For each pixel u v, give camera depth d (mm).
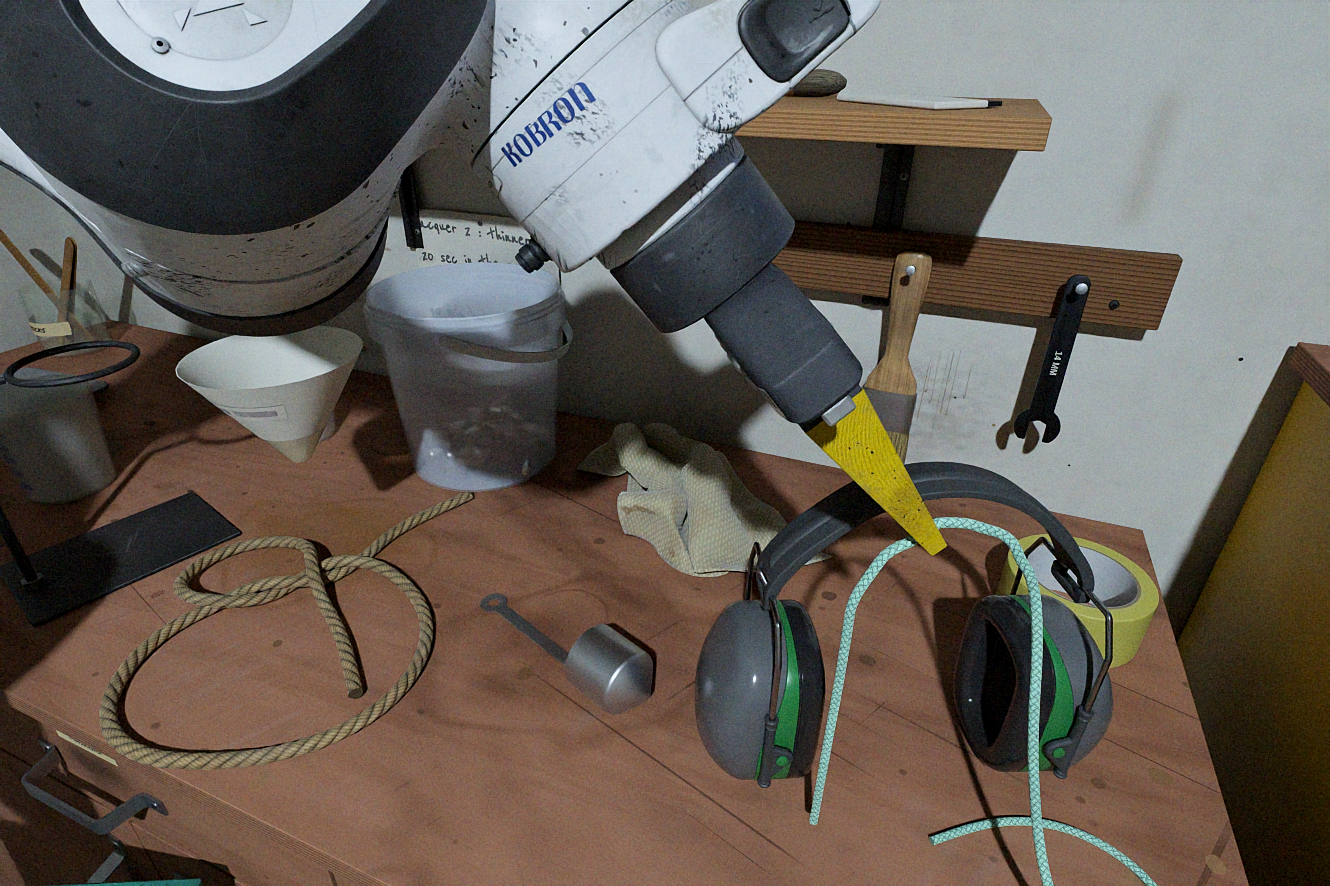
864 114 456
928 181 638
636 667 476
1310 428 560
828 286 685
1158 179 573
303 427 510
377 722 488
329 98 157
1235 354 605
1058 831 423
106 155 148
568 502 725
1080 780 452
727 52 206
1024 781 451
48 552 642
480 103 205
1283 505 576
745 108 210
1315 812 460
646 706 501
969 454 734
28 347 1086
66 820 661
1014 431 706
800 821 427
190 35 145
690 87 204
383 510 710
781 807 435
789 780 451
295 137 157
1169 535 692
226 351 534
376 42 159
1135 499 689
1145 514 692
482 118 209
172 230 163
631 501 645
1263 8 507
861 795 442
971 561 645
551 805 435
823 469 784
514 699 506
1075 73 564
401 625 570
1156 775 456
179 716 491
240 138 151
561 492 741
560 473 774
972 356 690
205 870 562
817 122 469
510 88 201
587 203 215
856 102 520
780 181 687
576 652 488
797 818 429
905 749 472
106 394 942
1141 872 397
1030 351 667
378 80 164
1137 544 668
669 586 613
